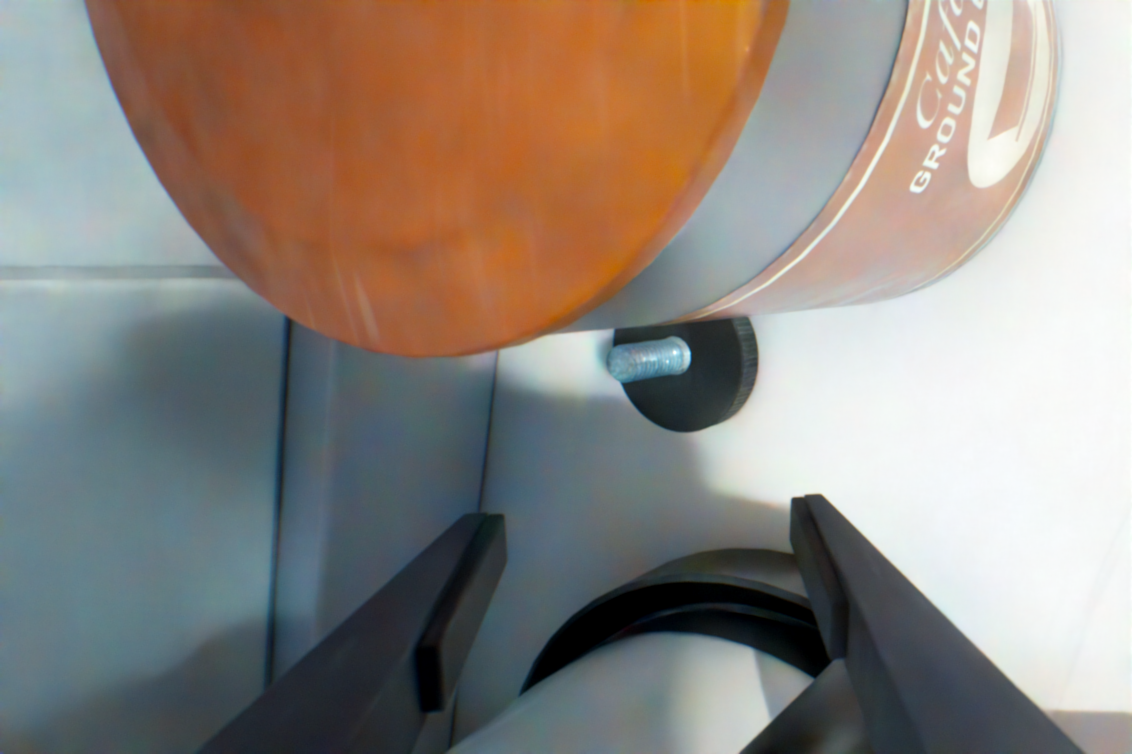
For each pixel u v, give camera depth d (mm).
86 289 169
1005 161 161
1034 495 199
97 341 174
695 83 77
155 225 176
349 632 72
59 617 183
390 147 89
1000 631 208
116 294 174
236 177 99
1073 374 191
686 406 220
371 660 68
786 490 224
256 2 92
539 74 80
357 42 88
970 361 199
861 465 215
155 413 188
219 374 197
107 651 194
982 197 161
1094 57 178
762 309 141
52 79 155
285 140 94
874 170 114
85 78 159
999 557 205
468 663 280
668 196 81
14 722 182
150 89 102
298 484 218
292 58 92
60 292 166
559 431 250
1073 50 180
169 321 184
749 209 96
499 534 98
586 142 80
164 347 185
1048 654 204
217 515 207
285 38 91
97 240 168
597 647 231
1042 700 206
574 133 80
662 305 108
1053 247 188
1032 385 195
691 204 83
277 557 227
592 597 255
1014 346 195
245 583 219
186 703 215
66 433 174
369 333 98
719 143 79
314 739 58
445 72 84
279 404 213
